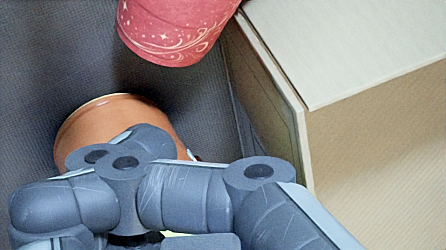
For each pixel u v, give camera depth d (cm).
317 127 68.2
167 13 50.8
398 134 71.8
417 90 69.4
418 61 50.4
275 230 24.0
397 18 52.5
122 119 58.1
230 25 55.7
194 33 51.9
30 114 59.0
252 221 24.8
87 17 56.0
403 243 80.8
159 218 26.5
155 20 51.4
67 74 58.1
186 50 52.8
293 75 51.0
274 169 26.2
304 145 51.2
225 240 19.4
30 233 26.2
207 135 65.4
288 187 25.4
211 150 66.5
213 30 52.5
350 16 53.1
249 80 56.5
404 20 52.3
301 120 49.9
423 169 75.5
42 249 25.4
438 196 78.4
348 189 73.7
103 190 26.5
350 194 74.2
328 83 50.3
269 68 51.5
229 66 60.3
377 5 53.3
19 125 59.2
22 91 57.7
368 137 70.8
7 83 56.9
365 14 53.0
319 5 53.9
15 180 61.9
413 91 69.4
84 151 30.2
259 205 24.9
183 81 61.6
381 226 78.2
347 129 69.4
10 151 60.2
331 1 54.0
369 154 72.0
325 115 67.7
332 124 68.5
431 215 79.7
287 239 23.6
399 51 51.0
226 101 64.1
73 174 26.9
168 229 26.8
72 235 26.1
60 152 59.3
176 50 52.6
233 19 54.7
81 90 59.2
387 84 67.9
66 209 26.2
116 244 28.1
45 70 57.3
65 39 56.4
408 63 50.4
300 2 54.3
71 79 58.4
